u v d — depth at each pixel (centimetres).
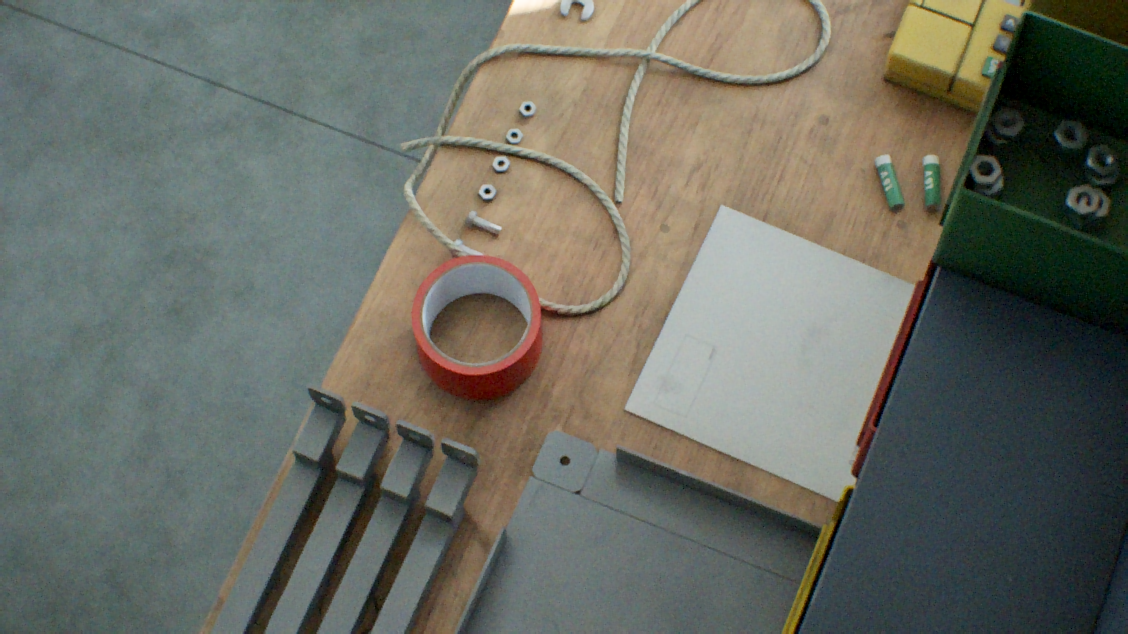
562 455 164.8
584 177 174.6
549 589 160.2
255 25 286.5
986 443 114.7
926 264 172.0
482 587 159.6
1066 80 119.0
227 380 264.5
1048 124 122.6
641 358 168.6
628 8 182.4
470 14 287.0
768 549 161.4
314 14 287.2
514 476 164.5
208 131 279.6
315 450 160.5
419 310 164.0
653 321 170.0
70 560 254.5
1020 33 116.7
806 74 179.6
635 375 168.0
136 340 266.8
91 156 278.1
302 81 282.7
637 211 174.1
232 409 262.8
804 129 177.3
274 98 281.6
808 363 168.1
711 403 166.7
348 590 158.0
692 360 168.3
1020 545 112.2
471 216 172.5
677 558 161.2
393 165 277.2
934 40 175.4
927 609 110.7
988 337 117.3
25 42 285.8
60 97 282.0
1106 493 113.4
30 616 251.4
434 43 285.1
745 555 161.2
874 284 171.0
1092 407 115.5
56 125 280.2
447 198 174.7
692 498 163.2
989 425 115.1
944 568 111.7
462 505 160.8
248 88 282.3
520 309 169.9
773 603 159.6
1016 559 111.9
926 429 115.1
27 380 264.5
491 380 163.3
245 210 274.6
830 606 110.9
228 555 254.8
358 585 158.2
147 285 270.1
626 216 173.9
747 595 159.9
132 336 267.1
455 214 174.1
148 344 266.6
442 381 165.6
